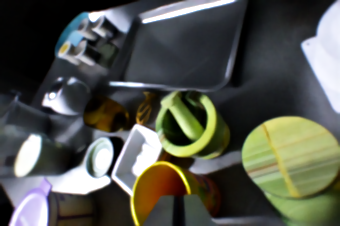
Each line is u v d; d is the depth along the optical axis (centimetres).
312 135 17.4
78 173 49.3
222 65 38.1
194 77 40.8
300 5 34.3
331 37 22.6
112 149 42.7
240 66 36.0
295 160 17.0
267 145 19.5
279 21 35.3
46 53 371.8
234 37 39.2
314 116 26.7
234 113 33.1
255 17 38.5
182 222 6.9
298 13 33.9
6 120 55.6
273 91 31.0
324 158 15.7
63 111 51.7
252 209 26.4
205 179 27.5
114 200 39.7
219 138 26.7
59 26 360.4
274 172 17.5
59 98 49.2
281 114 29.1
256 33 37.0
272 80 31.8
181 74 43.2
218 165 31.1
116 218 37.7
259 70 33.7
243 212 26.8
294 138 18.3
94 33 72.4
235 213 27.3
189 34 46.9
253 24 38.2
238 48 37.9
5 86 147.1
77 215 36.9
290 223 21.0
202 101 26.4
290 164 17.0
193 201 8.2
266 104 30.8
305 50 30.3
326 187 14.6
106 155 45.0
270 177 17.4
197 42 44.4
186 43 46.2
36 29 347.8
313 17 32.2
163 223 6.4
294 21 33.8
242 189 28.0
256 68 34.2
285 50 32.6
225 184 29.5
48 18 345.2
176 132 31.7
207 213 6.9
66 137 59.0
